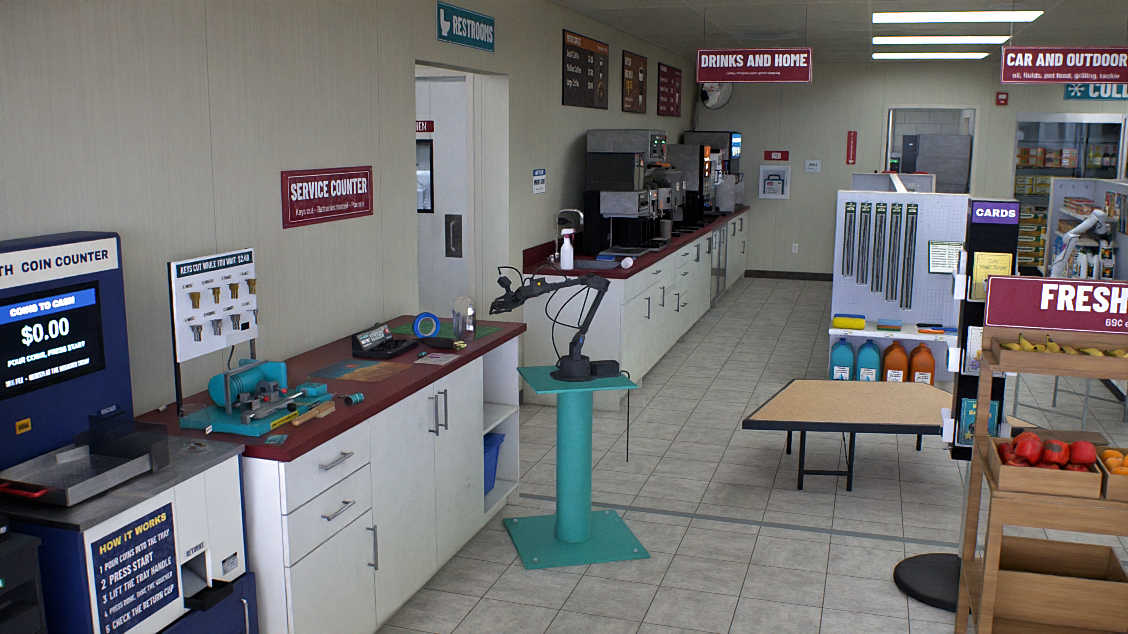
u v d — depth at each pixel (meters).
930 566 3.988
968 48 9.735
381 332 4.054
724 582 3.945
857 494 4.923
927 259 6.546
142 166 3.005
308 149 3.901
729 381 7.199
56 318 2.503
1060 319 3.236
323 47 3.955
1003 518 2.833
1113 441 5.773
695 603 3.766
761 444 5.727
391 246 4.639
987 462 3.082
